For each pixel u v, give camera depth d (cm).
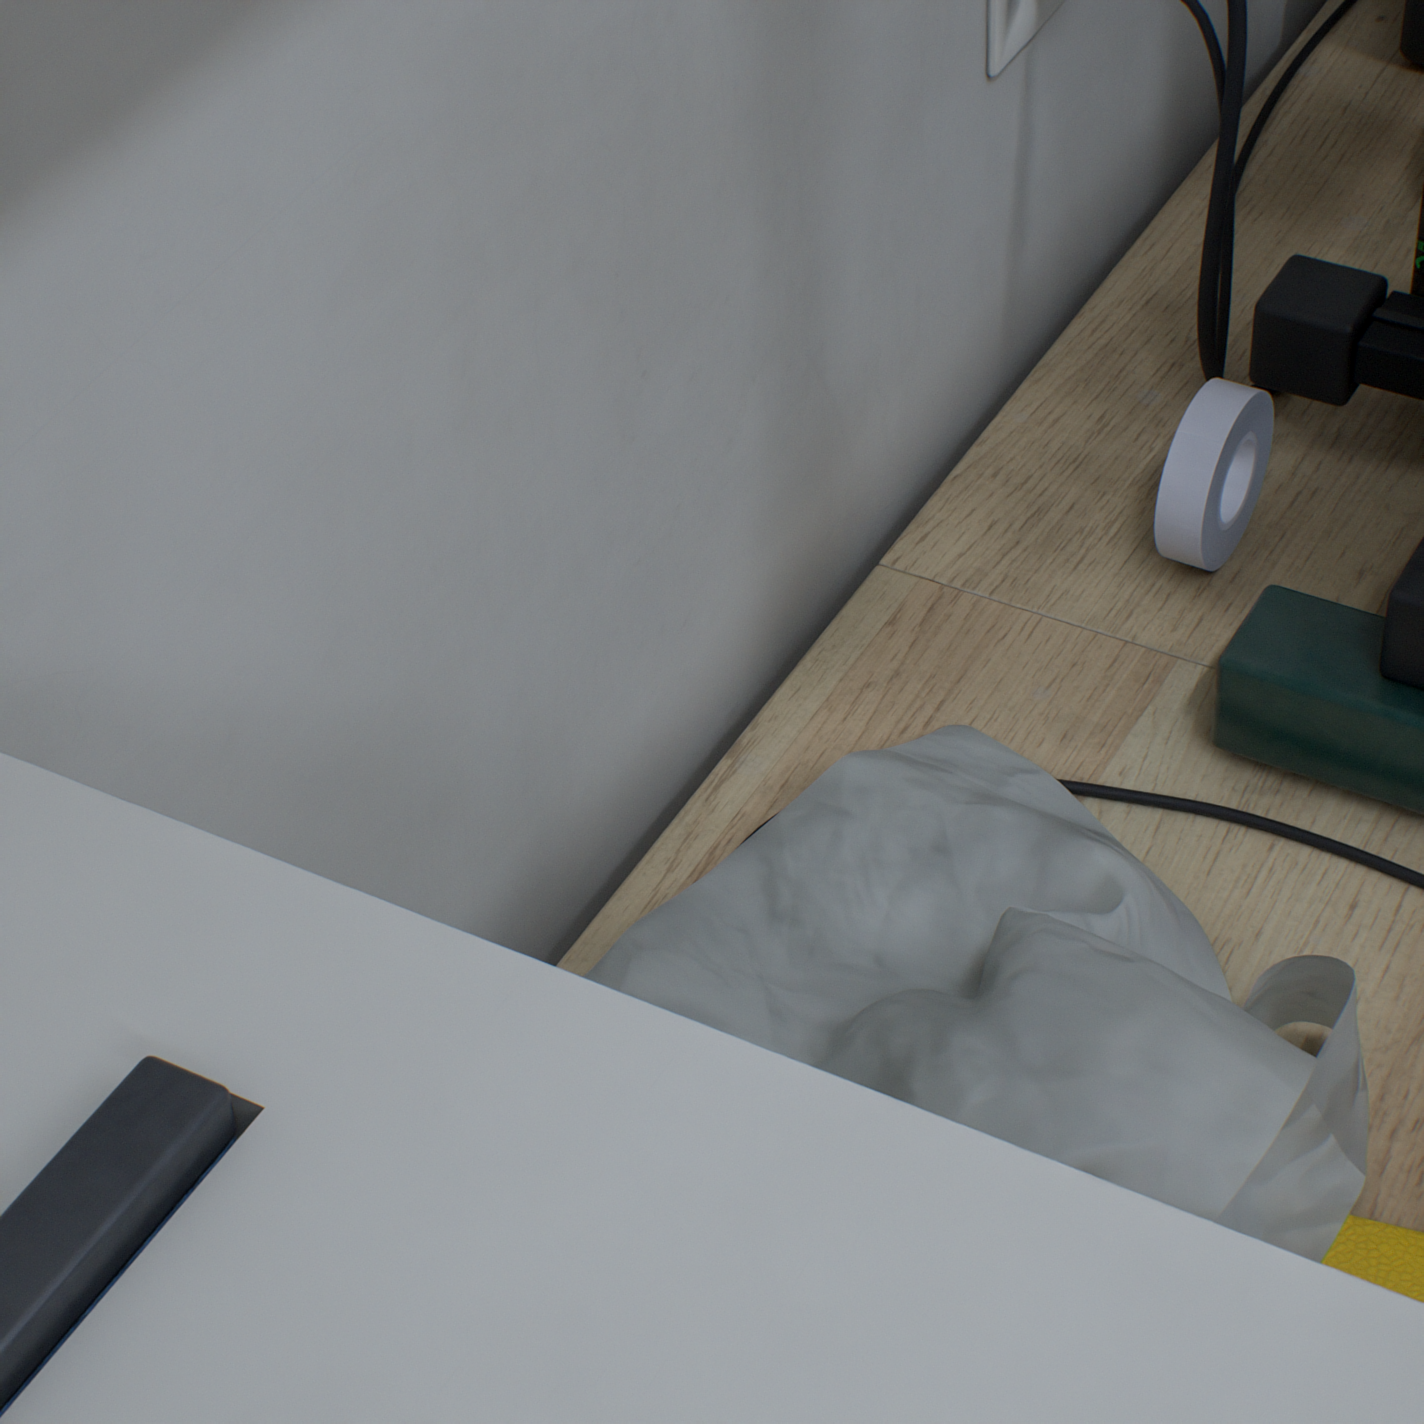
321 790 89.9
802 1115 50.5
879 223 113.5
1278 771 110.9
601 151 93.1
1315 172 140.2
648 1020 52.2
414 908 97.3
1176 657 116.0
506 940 103.9
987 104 119.3
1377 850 107.7
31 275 70.9
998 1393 46.2
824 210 108.8
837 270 111.4
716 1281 48.1
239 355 79.4
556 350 94.4
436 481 90.3
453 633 94.1
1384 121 143.1
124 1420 46.7
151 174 73.8
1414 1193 96.4
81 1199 48.8
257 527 82.6
